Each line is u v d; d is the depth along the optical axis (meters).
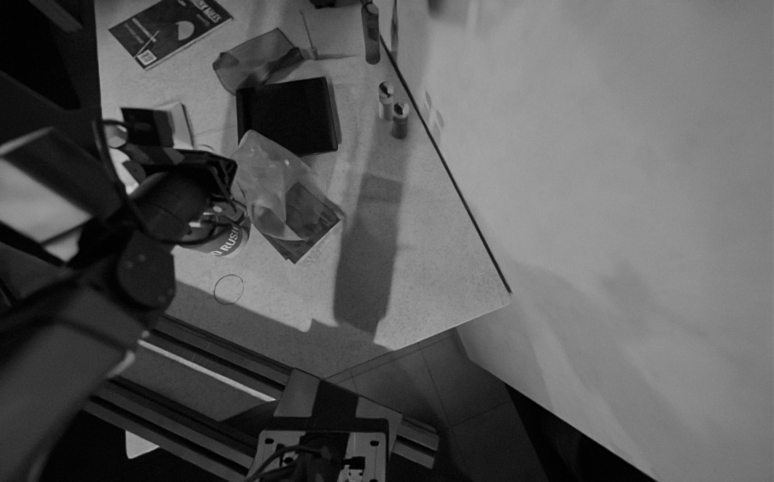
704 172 0.171
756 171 0.149
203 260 0.494
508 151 0.353
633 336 0.267
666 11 0.161
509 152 0.351
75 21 1.648
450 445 1.016
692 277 0.198
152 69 0.634
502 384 1.077
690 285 0.202
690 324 0.212
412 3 0.460
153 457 1.010
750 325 0.176
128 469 0.999
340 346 0.449
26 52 1.631
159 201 0.252
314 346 0.449
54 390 0.119
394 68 0.666
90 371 0.136
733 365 0.193
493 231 0.471
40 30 1.687
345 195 0.533
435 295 0.473
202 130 0.581
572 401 0.420
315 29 0.671
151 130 0.246
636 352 0.271
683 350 0.224
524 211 0.365
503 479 0.984
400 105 0.491
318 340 0.452
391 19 0.573
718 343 0.197
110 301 0.166
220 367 0.403
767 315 0.166
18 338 0.121
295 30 0.670
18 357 0.115
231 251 0.472
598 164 0.238
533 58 0.264
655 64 0.175
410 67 0.567
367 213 0.521
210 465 0.367
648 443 0.299
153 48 0.647
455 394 1.067
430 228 0.511
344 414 0.379
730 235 0.170
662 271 0.218
